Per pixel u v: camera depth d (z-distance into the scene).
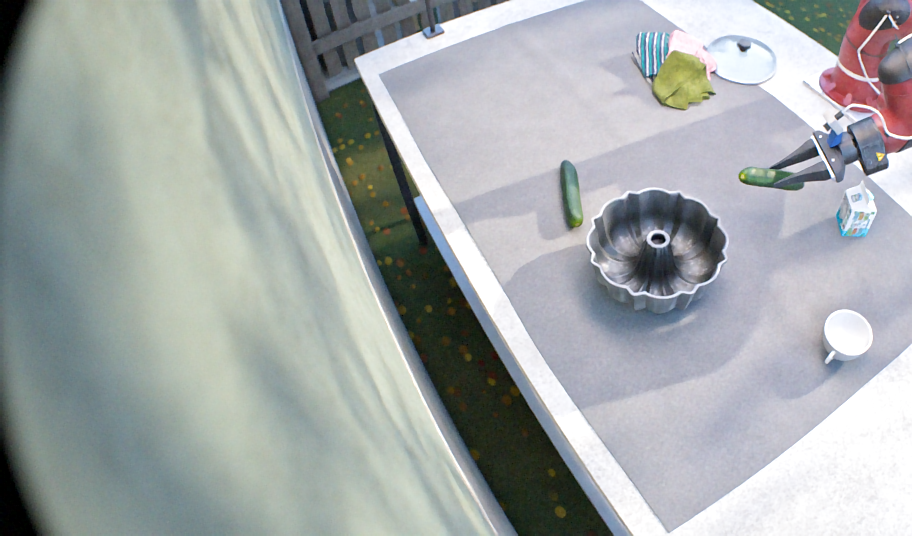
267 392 0.186
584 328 1.067
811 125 1.440
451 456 0.882
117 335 0.085
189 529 0.078
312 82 2.902
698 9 1.804
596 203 1.255
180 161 0.169
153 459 0.079
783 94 1.518
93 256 0.085
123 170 0.115
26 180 0.063
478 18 1.768
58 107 0.081
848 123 1.453
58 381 0.058
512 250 1.176
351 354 0.433
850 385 0.991
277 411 0.186
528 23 1.731
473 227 1.209
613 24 1.723
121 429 0.072
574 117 1.434
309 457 0.193
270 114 0.559
